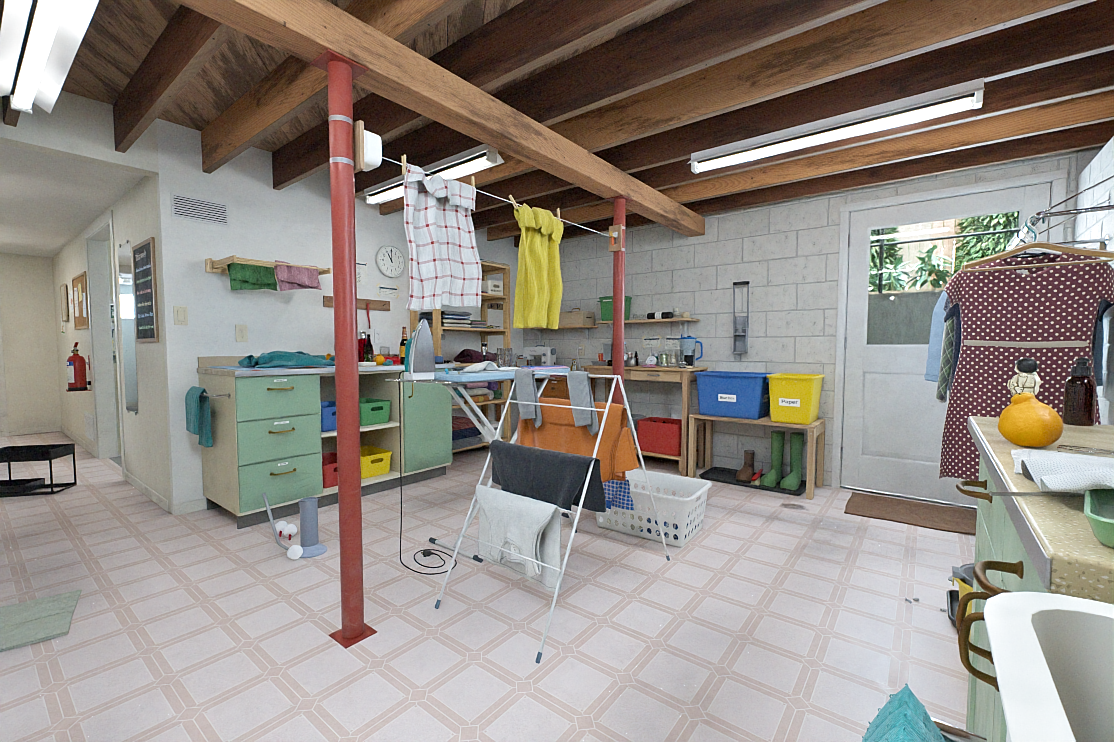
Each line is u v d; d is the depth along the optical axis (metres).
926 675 1.494
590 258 4.747
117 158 2.647
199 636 1.694
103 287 4.344
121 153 2.659
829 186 3.319
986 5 1.615
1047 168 2.761
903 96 2.084
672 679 1.476
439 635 1.700
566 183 3.224
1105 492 0.428
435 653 1.600
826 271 3.481
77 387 4.367
